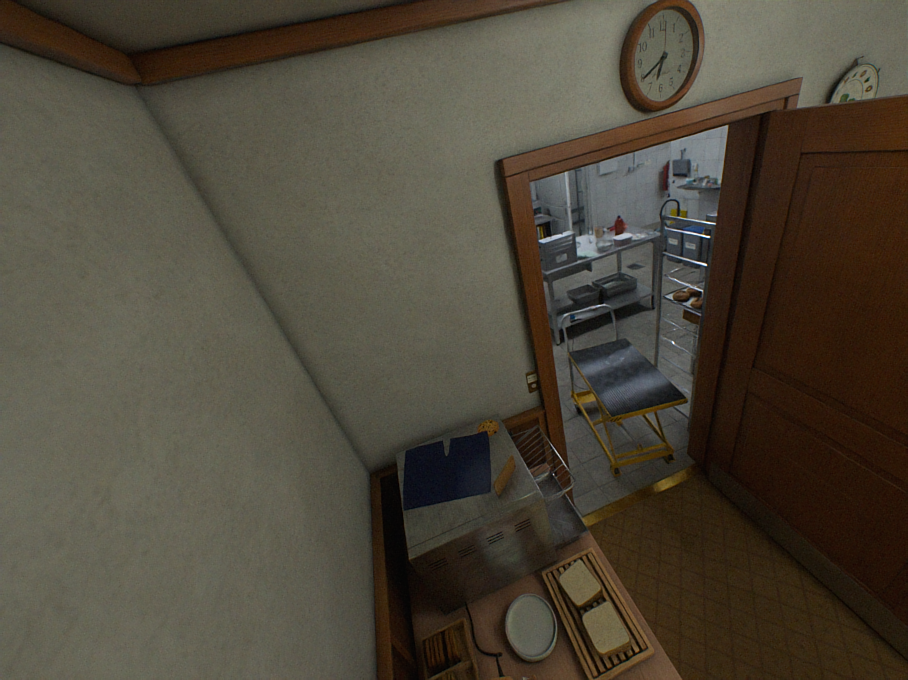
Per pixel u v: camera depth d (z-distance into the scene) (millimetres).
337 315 1060
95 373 416
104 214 518
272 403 811
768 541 1813
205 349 639
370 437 1297
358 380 1178
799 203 1181
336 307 1048
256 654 502
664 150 5893
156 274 582
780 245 1284
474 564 1047
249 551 563
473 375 1316
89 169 521
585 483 2319
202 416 568
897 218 967
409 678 1009
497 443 1219
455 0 791
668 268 4744
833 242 1125
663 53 997
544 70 939
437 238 1049
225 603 481
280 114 813
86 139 537
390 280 1062
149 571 395
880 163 964
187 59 704
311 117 832
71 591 319
